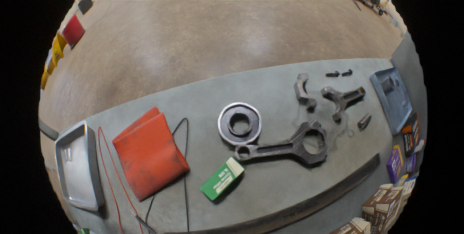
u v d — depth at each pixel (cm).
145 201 27.0
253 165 30.3
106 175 28.0
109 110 34.4
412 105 31.9
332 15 85.4
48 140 48.7
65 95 63.0
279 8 82.3
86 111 58.1
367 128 32.5
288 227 25.3
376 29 91.3
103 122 33.2
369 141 31.2
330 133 32.3
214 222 26.1
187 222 24.6
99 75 65.9
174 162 26.7
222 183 25.9
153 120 32.7
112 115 33.9
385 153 29.5
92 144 29.2
